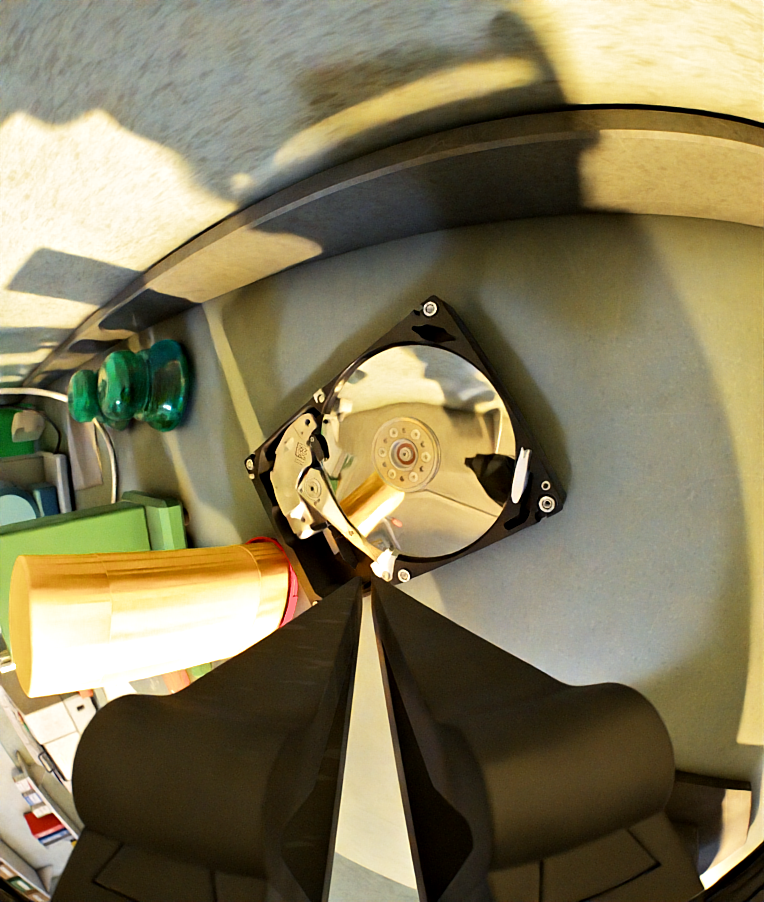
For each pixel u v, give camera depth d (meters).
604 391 0.137
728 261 0.093
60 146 0.073
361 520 0.185
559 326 0.143
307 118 0.096
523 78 0.067
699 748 0.110
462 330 0.148
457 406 0.152
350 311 0.200
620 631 0.140
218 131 0.096
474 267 0.159
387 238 0.176
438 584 0.191
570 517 0.151
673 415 0.121
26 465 0.587
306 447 0.199
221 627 0.189
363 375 0.174
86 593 0.120
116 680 0.143
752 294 0.089
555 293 0.142
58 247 0.150
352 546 0.213
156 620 0.150
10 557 0.196
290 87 0.078
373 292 0.190
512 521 0.155
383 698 0.221
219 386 0.270
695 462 0.117
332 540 0.219
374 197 0.134
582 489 0.147
